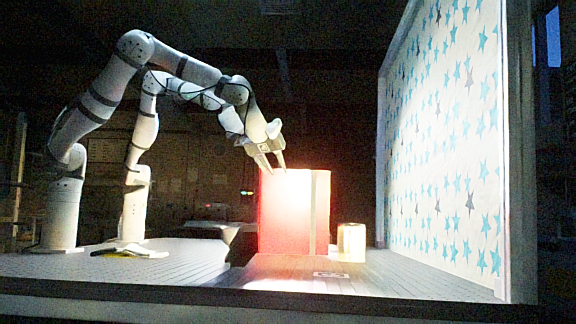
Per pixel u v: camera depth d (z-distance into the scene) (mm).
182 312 848
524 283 797
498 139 975
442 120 1420
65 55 5829
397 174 2179
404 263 1548
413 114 1857
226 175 9876
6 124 10369
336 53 5583
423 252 1617
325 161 9761
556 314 1231
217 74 1400
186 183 9924
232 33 5181
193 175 9931
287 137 9880
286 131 9896
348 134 9792
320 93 7417
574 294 1147
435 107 1511
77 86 7606
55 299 870
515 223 808
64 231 1433
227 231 1809
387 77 2616
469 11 1194
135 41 1313
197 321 844
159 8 4650
